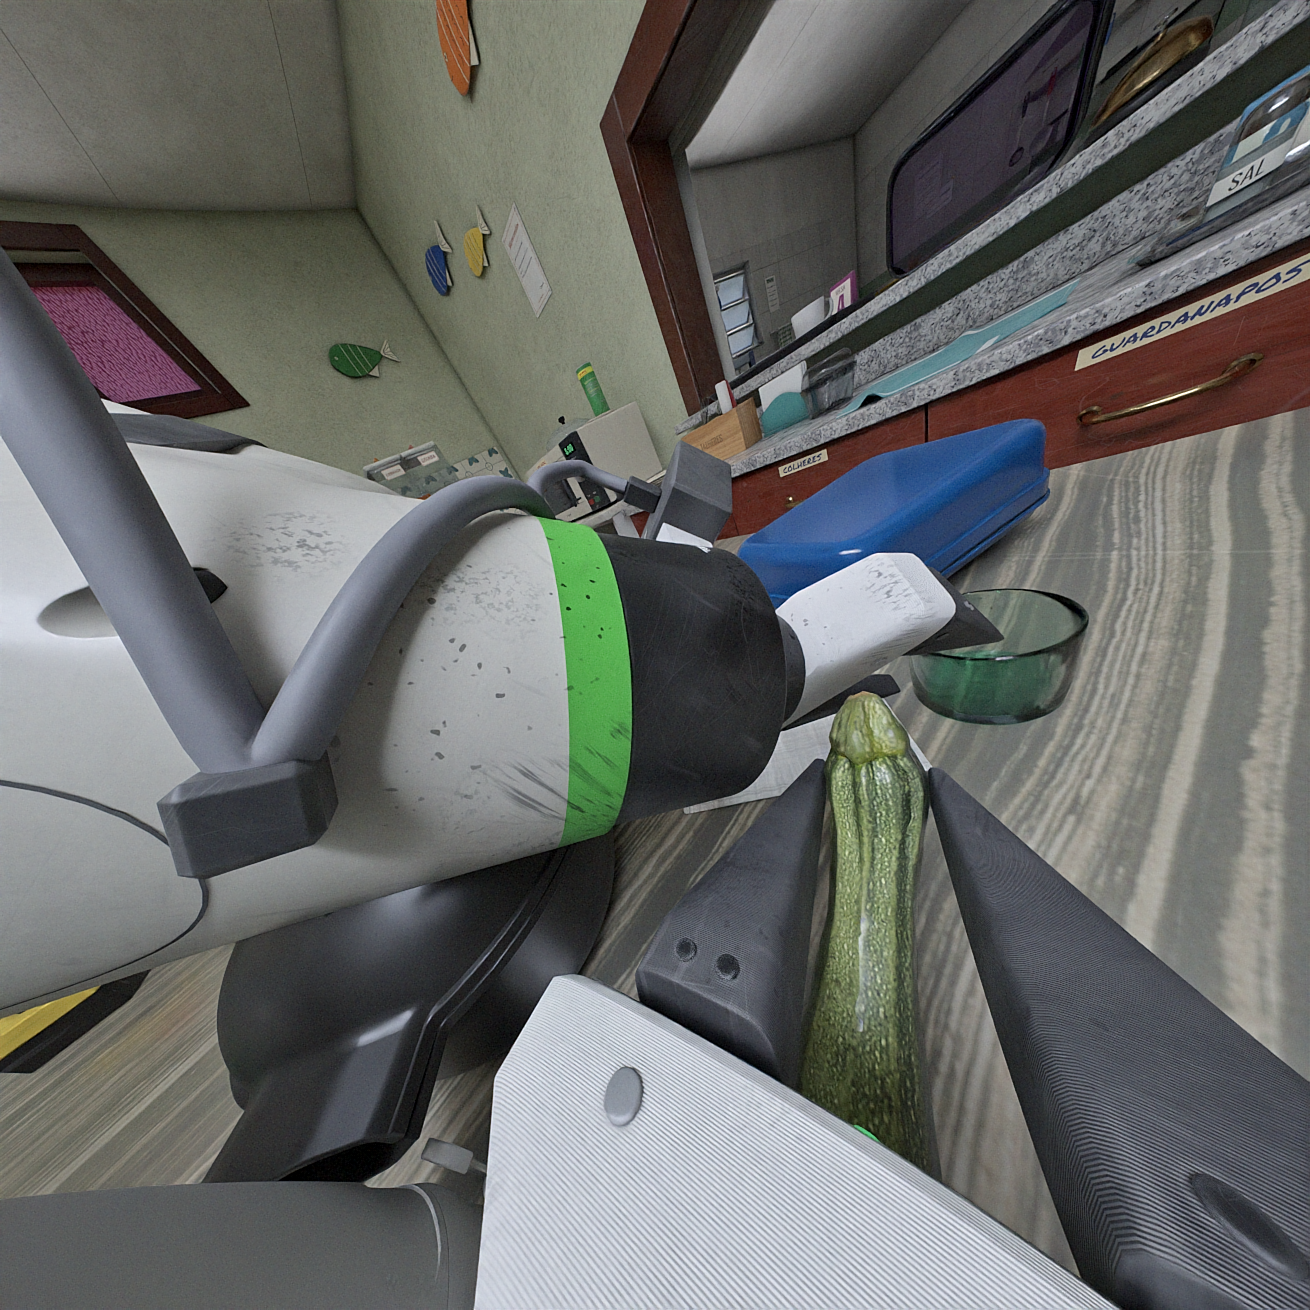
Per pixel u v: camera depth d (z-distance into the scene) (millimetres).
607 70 947
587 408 1645
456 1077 231
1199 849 172
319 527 63
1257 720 199
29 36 1177
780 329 3739
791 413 952
